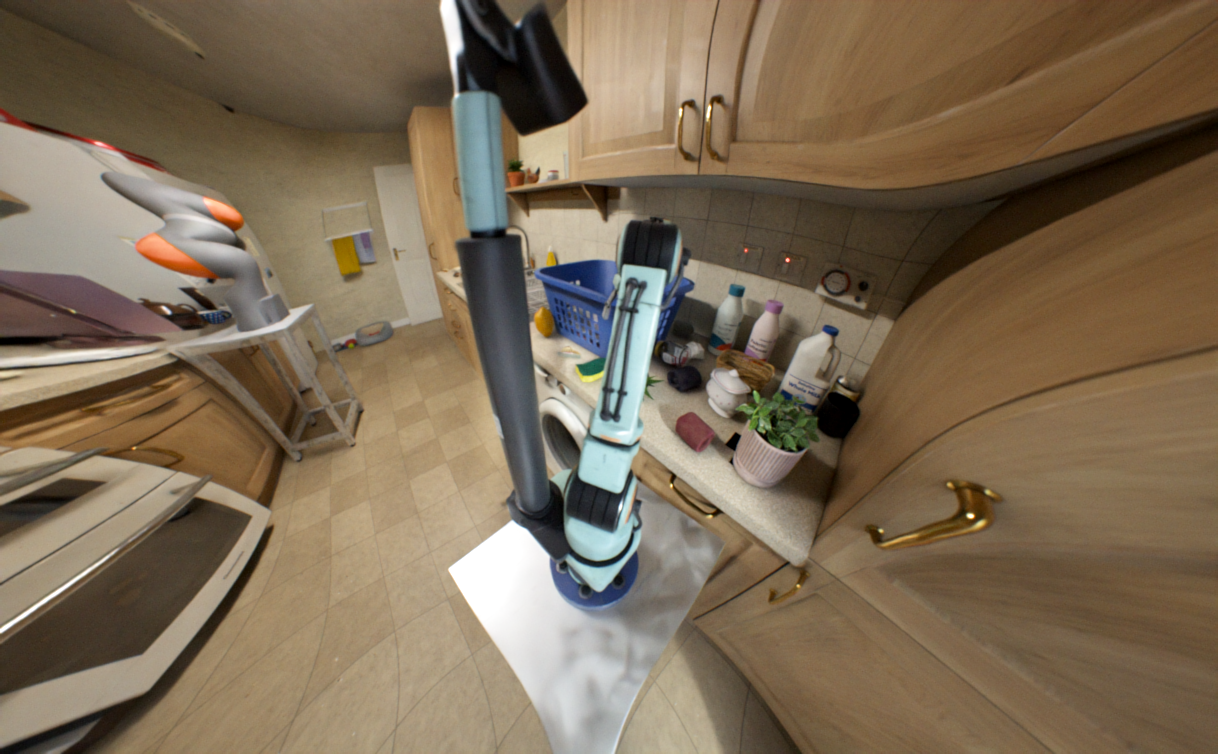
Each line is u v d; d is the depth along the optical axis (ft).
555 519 1.205
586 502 0.895
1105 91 0.738
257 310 3.388
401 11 2.943
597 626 1.206
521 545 1.611
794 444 1.211
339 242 7.558
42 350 2.941
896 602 0.885
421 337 9.770
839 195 1.347
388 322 9.875
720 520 1.714
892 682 1.020
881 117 0.930
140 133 4.968
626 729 1.948
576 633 1.174
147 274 4.042
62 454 2.188
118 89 4.813
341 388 6.863
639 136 2.021
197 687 2.261
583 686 0.957
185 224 2.957
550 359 2.823
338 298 8.664
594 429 0.870
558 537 1.129
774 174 1.383
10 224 3.602
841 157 1.061
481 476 4.752
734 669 2.255
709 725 1.967
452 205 6.131
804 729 1.588
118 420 2.497
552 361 2.788
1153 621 0.600
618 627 1.199
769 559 1.408
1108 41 0.739
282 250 6.721
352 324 9.398
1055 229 0.857
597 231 4.250
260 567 2.911
